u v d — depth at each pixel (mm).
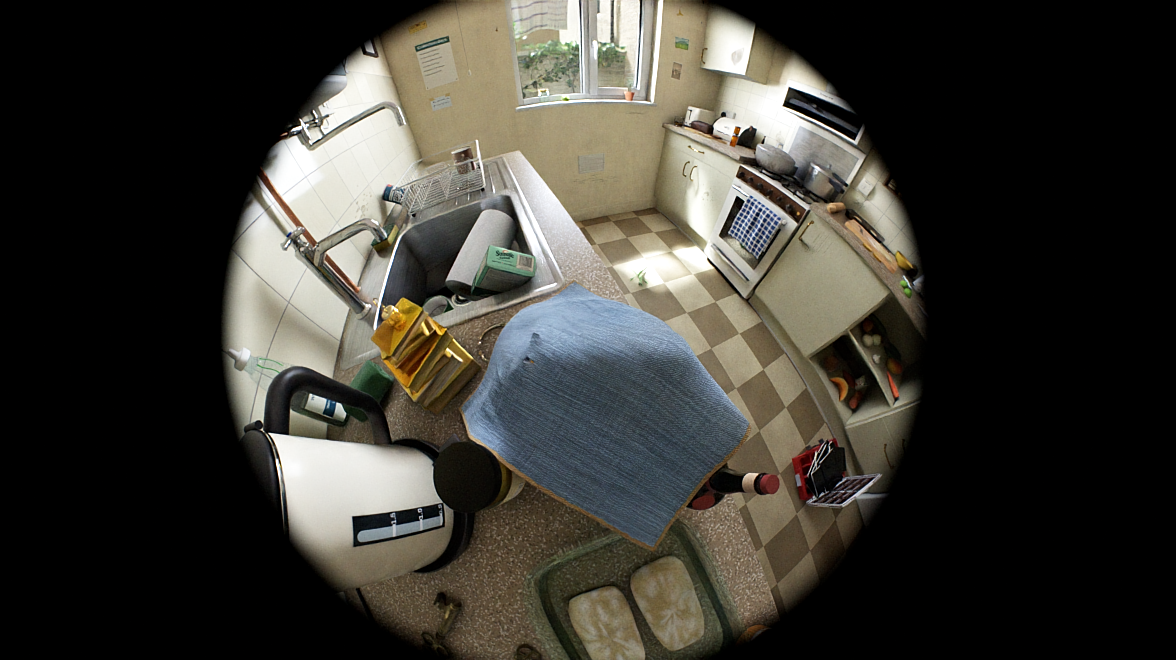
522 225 503
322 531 58
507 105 1052
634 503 169
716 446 142
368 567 76
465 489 147
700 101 1267
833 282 759
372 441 252
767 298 1254
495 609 145
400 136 777
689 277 1628
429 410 263
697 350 1301
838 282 730
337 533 67
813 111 528
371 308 394
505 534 201
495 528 204
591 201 1935
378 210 588
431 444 240
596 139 1446
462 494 145
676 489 161
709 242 1605
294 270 243
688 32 741
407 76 649
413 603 132
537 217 523
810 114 638
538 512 216
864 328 708
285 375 100
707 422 145
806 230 824
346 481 98
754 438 986
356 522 84
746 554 161
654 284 1595
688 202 1659
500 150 1301
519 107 1088
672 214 2000
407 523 126
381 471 137
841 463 668
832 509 641
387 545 98
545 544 195
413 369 214
